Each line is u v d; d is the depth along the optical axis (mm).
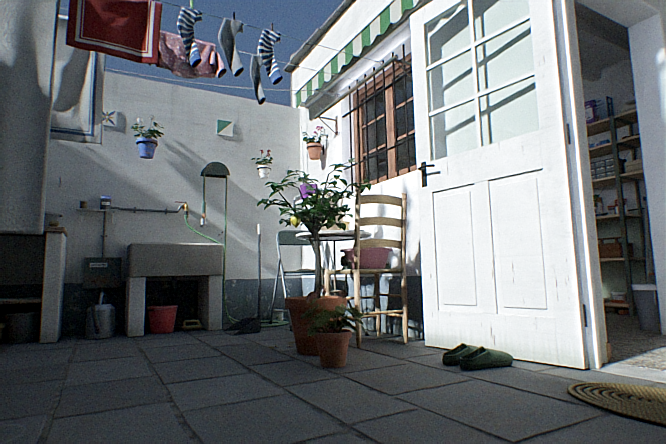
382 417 1268
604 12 2750
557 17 1995
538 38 2011
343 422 1228
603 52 4137
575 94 1990
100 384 1733
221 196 4069
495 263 2141
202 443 1095
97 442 1113
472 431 1127
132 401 1482
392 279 3036
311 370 1911
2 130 1733
